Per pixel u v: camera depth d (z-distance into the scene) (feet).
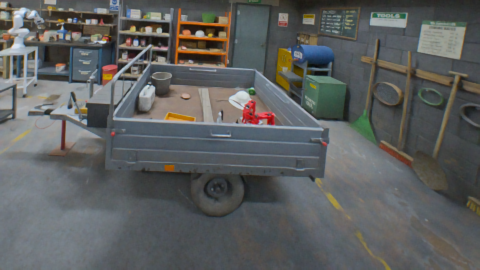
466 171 5.080
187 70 7.947
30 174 4.967
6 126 6.788
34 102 8.538
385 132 7.137
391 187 5.332
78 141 6.288
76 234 3.738
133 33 11.555
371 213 4.557
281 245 3.789
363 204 4.771
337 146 6.940
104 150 5.973
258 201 4.662
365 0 8.308
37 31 11.494
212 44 13.119
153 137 3.819
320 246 3.817
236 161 3.897
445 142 5.517
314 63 10.001
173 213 4.250
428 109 5.946
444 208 4.813
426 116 5.982
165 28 12.964
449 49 5.559
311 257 3.630
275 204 4.616
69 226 3.864
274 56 13.291
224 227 4.040
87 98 9.241
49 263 3.295
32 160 5.410
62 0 12.682
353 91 8.581
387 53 7.259
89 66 10.829
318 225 4.208
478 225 4.448
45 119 7.351
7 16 11.987
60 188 4.646
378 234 4.109
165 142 3.832
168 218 4.140
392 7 7.197
